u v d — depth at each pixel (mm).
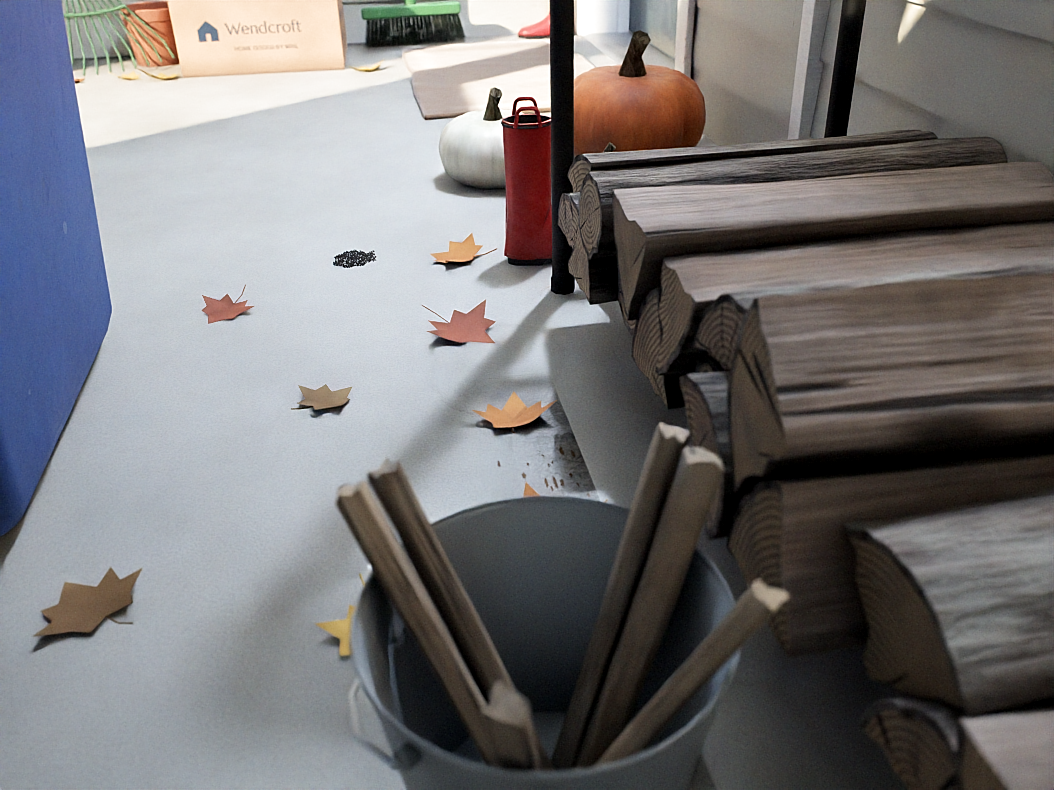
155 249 1387
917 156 890
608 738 557
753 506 558
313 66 2404
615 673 545
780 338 517
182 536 815
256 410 992
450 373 1051
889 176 841
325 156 1770
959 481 533
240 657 694
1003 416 520
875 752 611
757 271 712
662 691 477
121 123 2007
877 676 496
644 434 937
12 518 788
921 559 469
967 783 389
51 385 881
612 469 887
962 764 392
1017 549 473
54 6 938
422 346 1107
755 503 554
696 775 599
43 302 868
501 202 1530
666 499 541
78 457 923
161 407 1001
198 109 2096
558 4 1047
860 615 531
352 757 617
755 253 744
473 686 542
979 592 449
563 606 607
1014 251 742
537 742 567
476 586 590
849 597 530
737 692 656
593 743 559
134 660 693
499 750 406
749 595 427
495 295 1225
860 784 591
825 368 516
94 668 687
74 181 982
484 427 954
